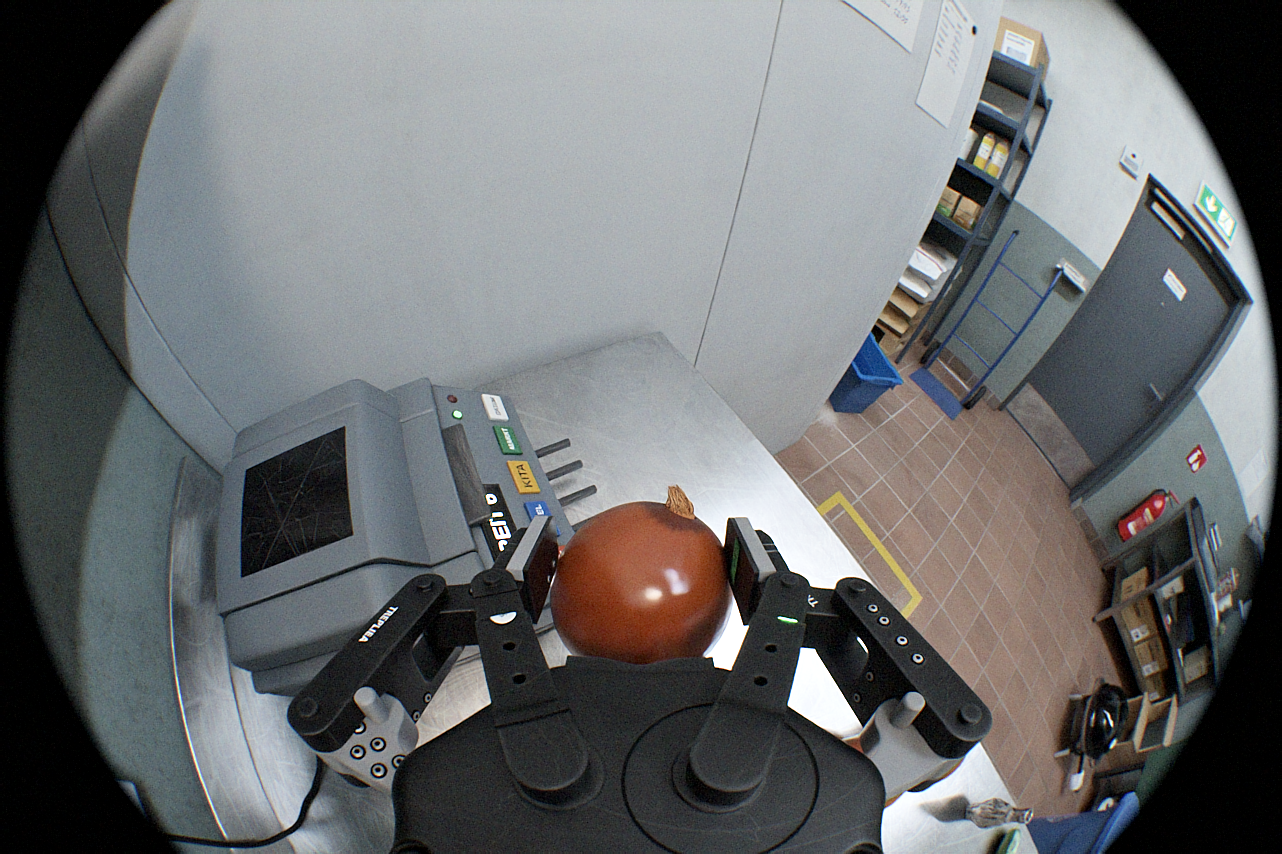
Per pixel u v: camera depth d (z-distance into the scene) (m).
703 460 0.383
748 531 0.118
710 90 0.289
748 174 0.402
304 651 0.115
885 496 1.402
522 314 0.408
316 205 0.197
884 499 1.391
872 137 0.425
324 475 0.166
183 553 0.163
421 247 0.286
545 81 0.223
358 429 0.190
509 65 0.198
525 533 0.116
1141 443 0.858
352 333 0.302
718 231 0.457
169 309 0.142
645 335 0.504
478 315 0.377
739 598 0.109
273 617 0.111
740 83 0.292
